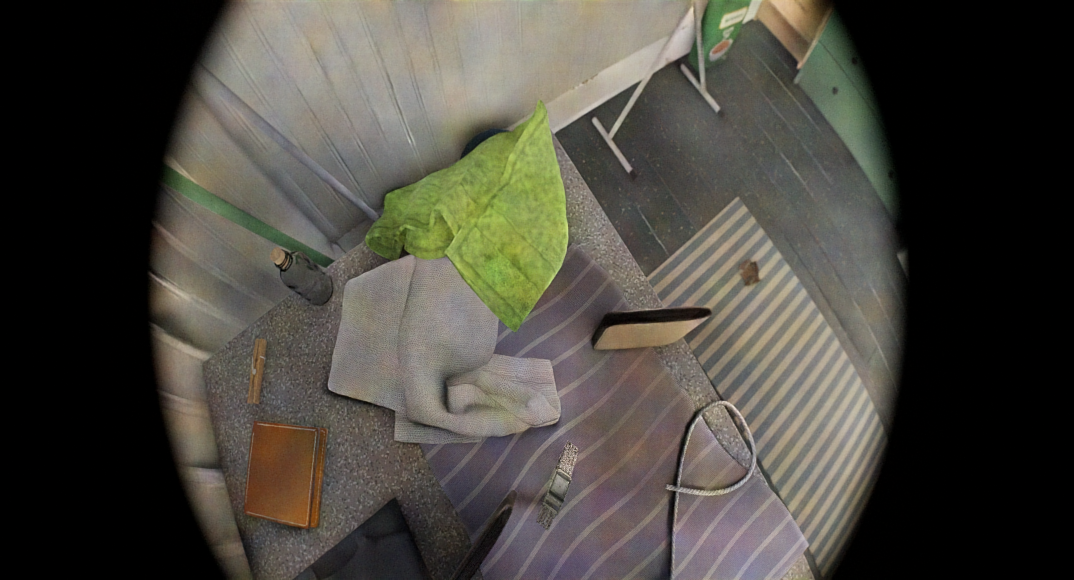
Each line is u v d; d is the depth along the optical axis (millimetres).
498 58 1183
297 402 416
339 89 923
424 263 442
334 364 421
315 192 1114
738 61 1805
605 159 1608
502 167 492
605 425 404
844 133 1623
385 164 1221
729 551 359
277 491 372
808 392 1271
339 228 1298
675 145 1629
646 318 355
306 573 347
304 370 428
